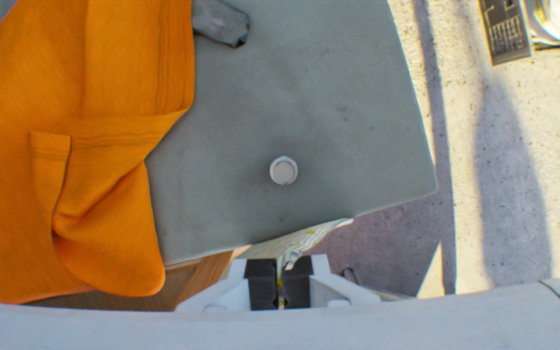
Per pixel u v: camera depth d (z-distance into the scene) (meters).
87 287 0.321
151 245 0.295
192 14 0.279
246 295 0.120
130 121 0.283
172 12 0.279
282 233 0.303
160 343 0.076
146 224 0.291
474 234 1.151
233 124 0.295
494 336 0.066
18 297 0.322
